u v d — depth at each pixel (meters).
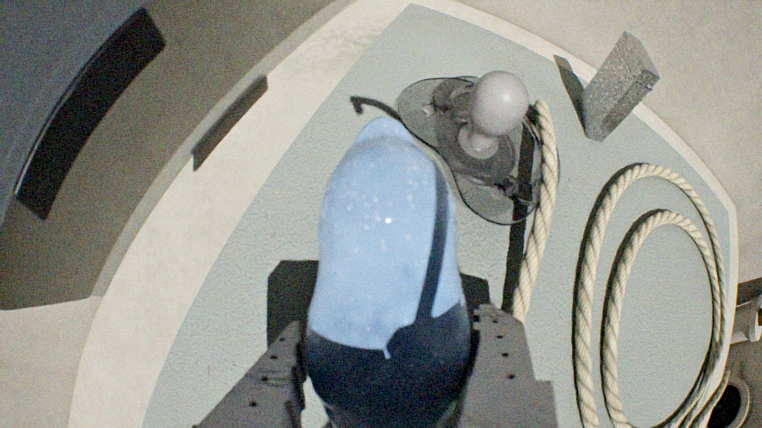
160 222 0.128
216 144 0.145
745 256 0.166
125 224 0.117
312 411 0.102
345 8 0.186
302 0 0.153
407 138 0.085
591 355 0.110
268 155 0.143
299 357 0.086
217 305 0.115
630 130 0.160
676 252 0.129
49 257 0.074
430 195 0.067
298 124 0.150
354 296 0.069
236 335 0.111
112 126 0.093
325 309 0.074
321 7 0.168
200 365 0.105
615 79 0.122
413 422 0.070
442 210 0.069
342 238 0.067
